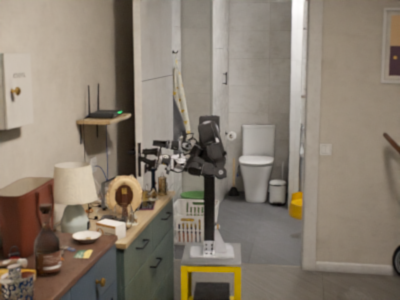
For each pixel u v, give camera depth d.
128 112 4.044
